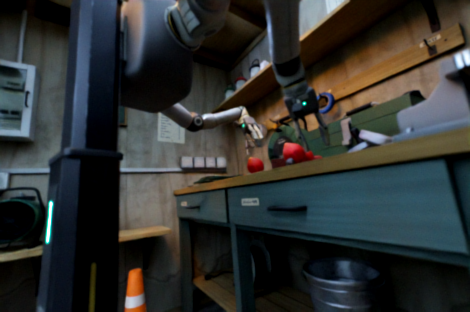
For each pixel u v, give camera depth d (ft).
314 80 4.225
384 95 3.154
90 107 1.538
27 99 3.749
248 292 2.940
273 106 5.227
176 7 1.905
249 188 2.649
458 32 2.470
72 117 1.511
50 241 1.353
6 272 3.569
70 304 1.243
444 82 1.273
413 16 2.888
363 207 1.495
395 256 2.977
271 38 1.511
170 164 5.389
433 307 2.635
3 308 3.482
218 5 1.545
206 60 6.934
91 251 1.359
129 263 4.509
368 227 1.462
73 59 1.654
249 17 5.520
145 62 1.732
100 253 1.395
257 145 3.658
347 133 2.449
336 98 3.737
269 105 5.353
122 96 2.047
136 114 5.172
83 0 1.674
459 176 1.151
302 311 3.319
